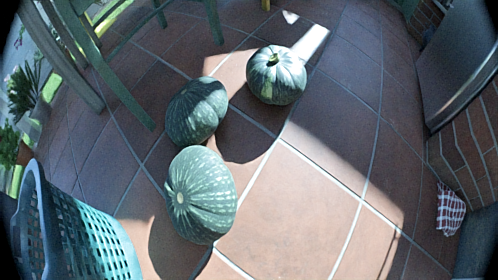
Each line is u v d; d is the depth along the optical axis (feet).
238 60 1.771
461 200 0.717
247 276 0.998
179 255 1.037
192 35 2.021
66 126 1.538
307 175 1.280
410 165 1.257
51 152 1.338
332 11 2.387
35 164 0.286
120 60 1.987
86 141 1.417
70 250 0.327
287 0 2.447
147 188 1.233
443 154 0.936
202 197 0.825
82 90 1.166
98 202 1.138
